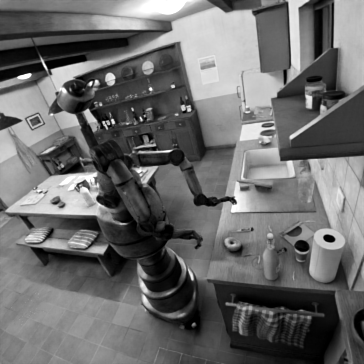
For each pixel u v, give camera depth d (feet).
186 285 5.143
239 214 4.546
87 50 9.270
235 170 6.064
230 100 12.517
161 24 9.899
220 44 10.976
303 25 5.204
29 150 15.072
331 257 2.596
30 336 6.298
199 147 13.621
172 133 13.157
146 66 12.580
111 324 6.133
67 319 6.574
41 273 8.645
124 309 6.461
